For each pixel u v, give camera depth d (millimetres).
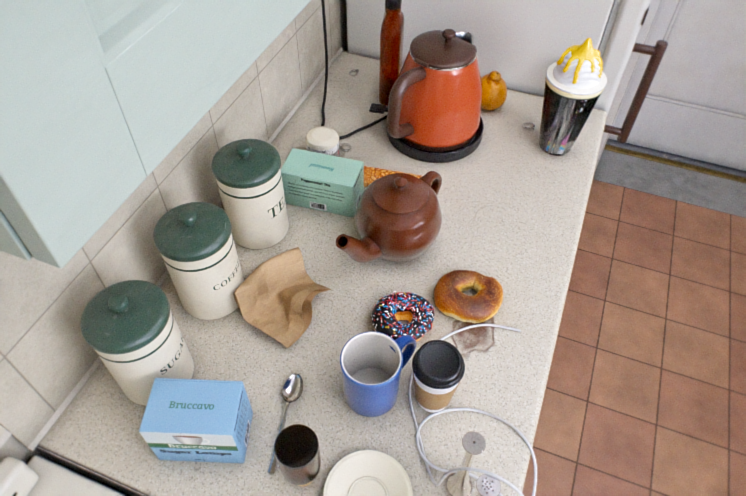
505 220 1037
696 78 2268
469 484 731
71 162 288
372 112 1171
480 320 889
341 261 976
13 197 264
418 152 1119
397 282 949
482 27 1219
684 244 2202
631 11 1090
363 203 922
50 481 753
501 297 908
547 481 1644
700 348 1918
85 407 809
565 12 1135
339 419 801
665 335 1949
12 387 711
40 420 774
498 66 1269
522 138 1180
